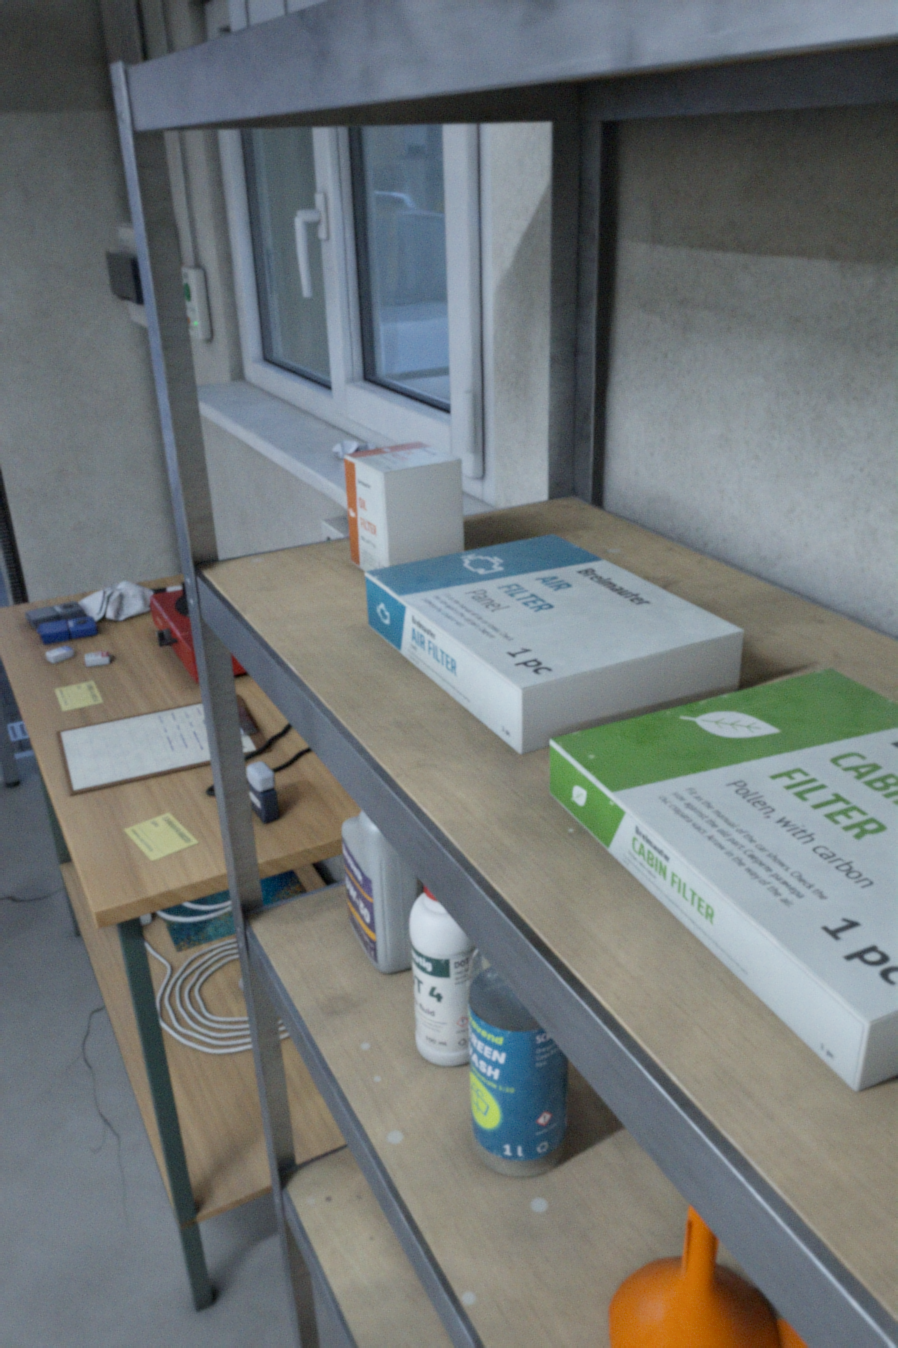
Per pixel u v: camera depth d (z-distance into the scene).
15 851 3.070
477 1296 0.822
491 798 0.664
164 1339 1.789
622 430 1.168
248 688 1.995
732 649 0.763
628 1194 0.898
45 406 3.030
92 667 2.098
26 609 2.381
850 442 0.892
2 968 2.625
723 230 0.967
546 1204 0.892
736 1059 0.470
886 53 0.746
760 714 0.671
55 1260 1.924
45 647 2.191
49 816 2.569
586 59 0.350
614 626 0.774
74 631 2.215
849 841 0.547
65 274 2.928
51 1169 2.098
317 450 1.844
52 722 1.897
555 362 1.165
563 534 1.110
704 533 1.084
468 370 1.450
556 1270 0.839
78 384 3.048
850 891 0.511
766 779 0.602
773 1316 0.801
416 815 0.652
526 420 1.340
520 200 1.243
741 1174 0.419
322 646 0.876
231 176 2.202
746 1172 0.420
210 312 2.460
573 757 0.630
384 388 1.793
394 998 1.114
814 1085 0.456
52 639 2.205
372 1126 0.968
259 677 0.908
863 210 0.830
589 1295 0.820
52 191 2.841
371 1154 0.943
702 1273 0.743
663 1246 0.855
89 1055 2.362
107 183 2.892
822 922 0.491
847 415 0.888
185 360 0.990
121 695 1.985
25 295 2.904
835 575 0.940
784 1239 0.400
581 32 0.349
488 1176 0.918
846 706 0.677
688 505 1.096
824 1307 0.387
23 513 3.111
